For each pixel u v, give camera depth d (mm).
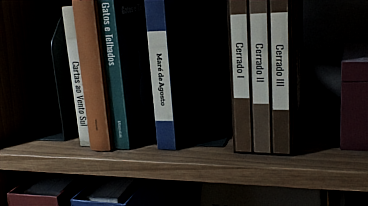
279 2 462
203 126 624
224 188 812
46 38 716
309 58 721
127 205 549
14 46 642
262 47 480
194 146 558
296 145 532
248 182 493
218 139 569
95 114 550
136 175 531
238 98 504
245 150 517
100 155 552
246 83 496
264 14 470
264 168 483
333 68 715
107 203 550
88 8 517
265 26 473
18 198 594
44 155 566
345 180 461
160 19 509
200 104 630
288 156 506
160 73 526
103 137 557
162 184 664
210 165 500
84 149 576
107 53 535
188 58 572
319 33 707
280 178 481
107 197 585
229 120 641
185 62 560
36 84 692
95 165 544
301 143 541
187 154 534
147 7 510
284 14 464
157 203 645
